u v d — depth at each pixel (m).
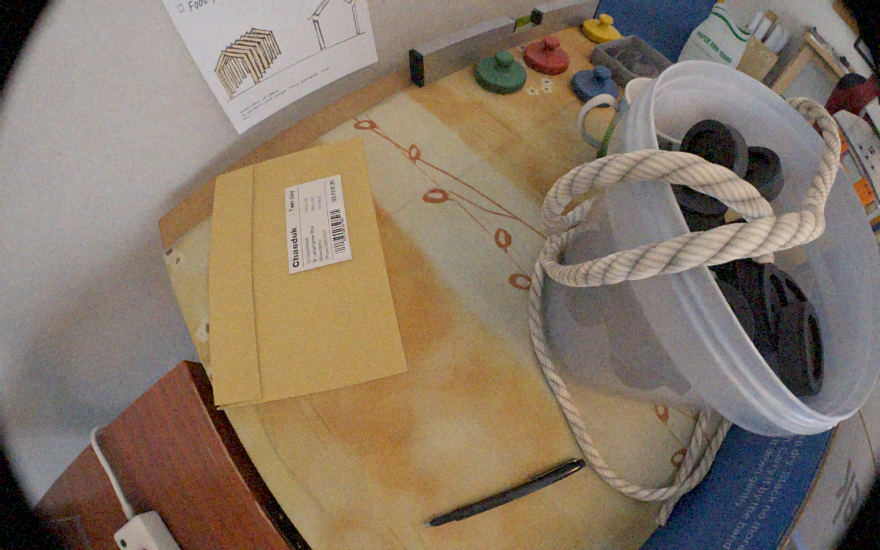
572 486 0.230
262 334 0.264
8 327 0.201
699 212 0.142
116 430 0.216
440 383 0.261
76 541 0.148
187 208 0.319
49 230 0.217
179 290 0.280
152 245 0.364
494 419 0.251
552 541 0.212
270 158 0.344
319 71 0.355
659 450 0.238
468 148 0.350
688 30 1.900
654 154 0.092
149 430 0.221
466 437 0.245
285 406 0.249
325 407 0.250
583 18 0.458
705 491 0.200
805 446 0.137
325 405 0.251
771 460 0.160
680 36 1.831
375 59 0.391
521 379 0.263
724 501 0.172
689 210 0.145
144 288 0.399
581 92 0.377
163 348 0.525
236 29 0.249
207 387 0.259
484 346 0.272
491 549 0.211
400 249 0.303
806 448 0.134
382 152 0.345
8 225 0.159
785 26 1.097
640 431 0.245
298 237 0.297
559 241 0.282
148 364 0.518
